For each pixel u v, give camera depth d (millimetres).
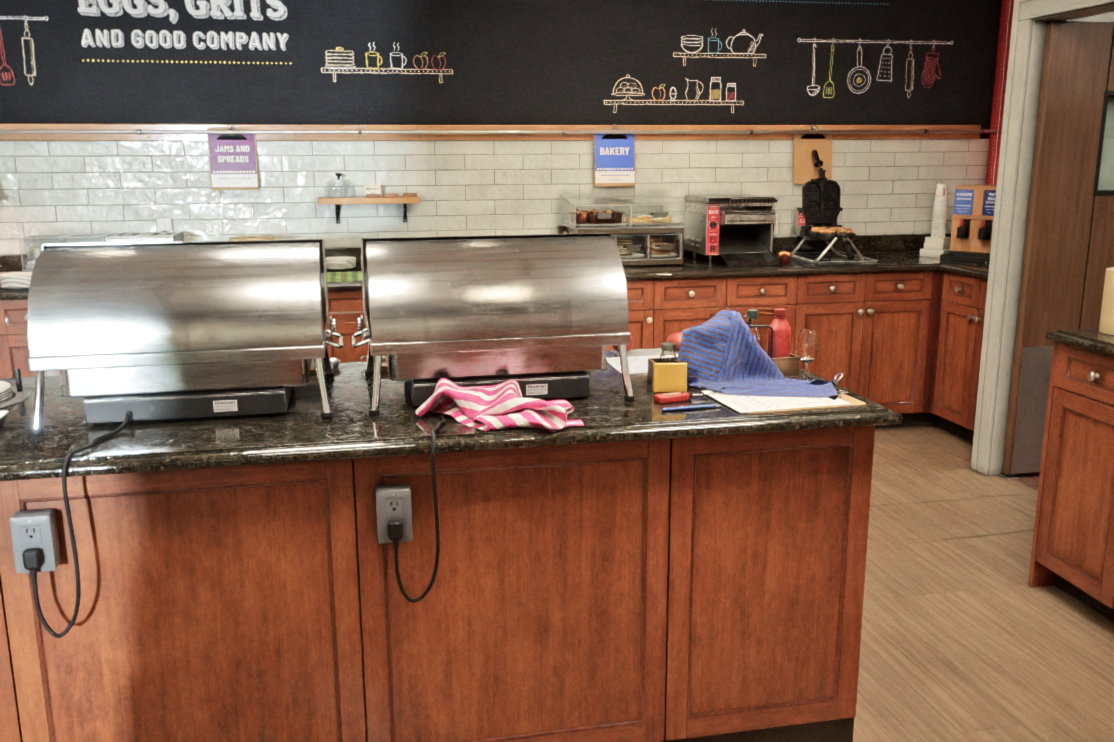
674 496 2251
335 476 2082
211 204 4960
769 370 2544
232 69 4854
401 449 2036
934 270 5210
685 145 5387
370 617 2165
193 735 2148
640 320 4935
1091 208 4388
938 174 5726
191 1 4754
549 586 2244
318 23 4889
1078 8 3926
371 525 2120
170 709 2125
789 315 5093
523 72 5138
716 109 5387
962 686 2822
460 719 2270
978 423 4672
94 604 2044
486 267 2287
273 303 2165
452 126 5104
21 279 4305
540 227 5321
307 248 2275
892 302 5196
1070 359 3217
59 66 4700
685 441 2228
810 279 5074
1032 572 3445
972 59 5626
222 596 2095
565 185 5300
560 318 2286
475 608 2219
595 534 2240
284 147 4972
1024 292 4418
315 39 4902
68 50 4693
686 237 5427
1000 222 4456
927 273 5201
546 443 2097
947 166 5727
